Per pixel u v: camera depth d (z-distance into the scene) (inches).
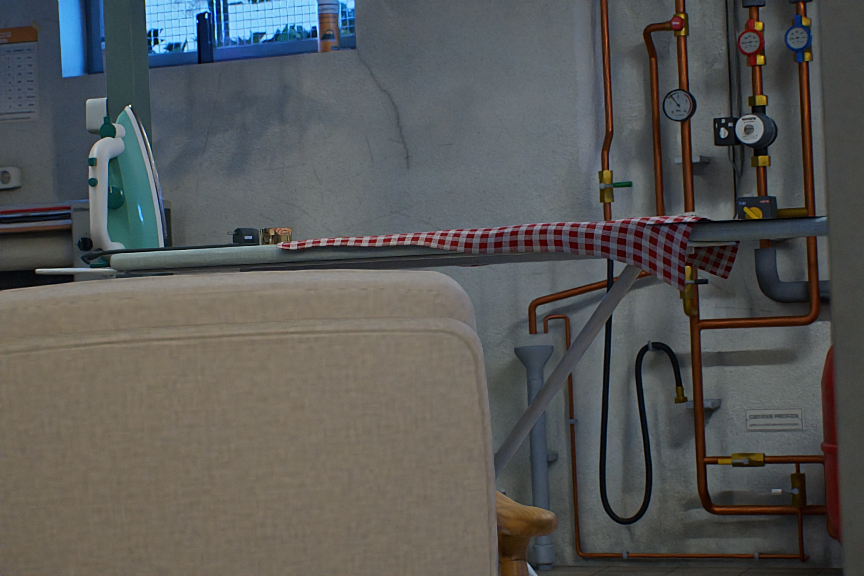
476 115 230.47
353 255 124.84
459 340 88.71
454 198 231.68
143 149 141.32
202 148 243.68
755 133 210.00
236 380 87.19
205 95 243.38
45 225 232.17
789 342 217.61
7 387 85.50
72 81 250.25
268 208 240.55
